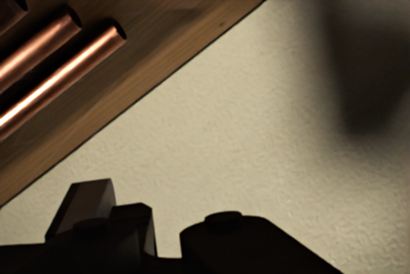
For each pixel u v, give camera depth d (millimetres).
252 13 635
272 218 611
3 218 679
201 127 636
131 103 649
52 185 669
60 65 571
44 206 669
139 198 645
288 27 625
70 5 542
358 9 610
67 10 535
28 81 579
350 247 591
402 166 587
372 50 603
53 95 575
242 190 620
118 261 155
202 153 634
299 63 619
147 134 649
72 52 570
